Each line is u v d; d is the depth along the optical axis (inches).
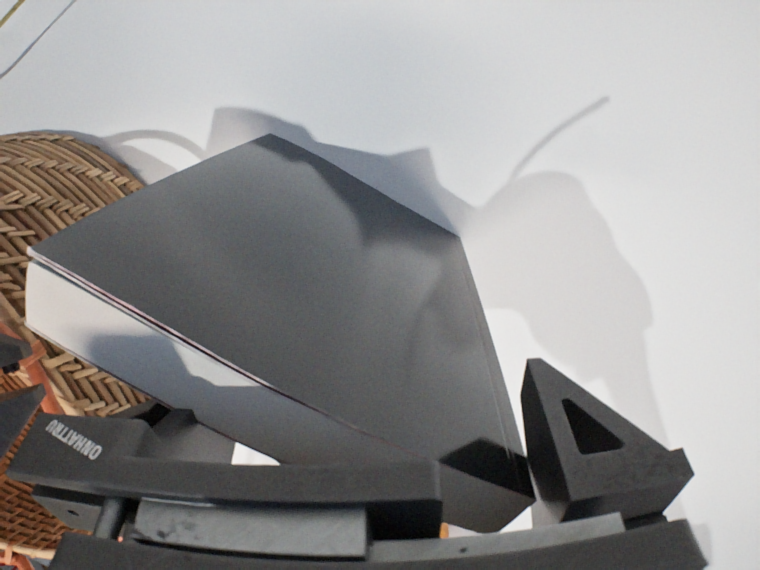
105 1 9.32
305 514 2.58
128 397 8.68
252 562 2.23
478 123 10.37
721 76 9.04
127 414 3.84
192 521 2.55
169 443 3.46
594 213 11.07
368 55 9.85
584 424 4.08
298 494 2.59
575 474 3.45
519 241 11.58
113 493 2.70
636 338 12.58
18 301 6.56
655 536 2.04
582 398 4.14
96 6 9.38
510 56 9.58
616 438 3.70
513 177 10.87
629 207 10.89
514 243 11.62
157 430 3.49
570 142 10.34
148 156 11.22
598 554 2.04
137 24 9.62
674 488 3.31
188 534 2.47
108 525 2.59
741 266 11.24
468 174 10.93
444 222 11.52
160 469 2.77
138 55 9.99
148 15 9.52
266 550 2.39
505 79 9.84
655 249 11.32
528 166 10.71
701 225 10.86
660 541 2.01
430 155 10.80
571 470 3.49
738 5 8.30
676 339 12.50
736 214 10.58
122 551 2.26
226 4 9.40
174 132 10.90
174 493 2.62
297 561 2.24
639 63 9.24
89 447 2.92
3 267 6.56
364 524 2.50
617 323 12.41
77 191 9.07
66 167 9.25
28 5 9.37
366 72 10.03
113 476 2.72
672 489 3.32
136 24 9.62
